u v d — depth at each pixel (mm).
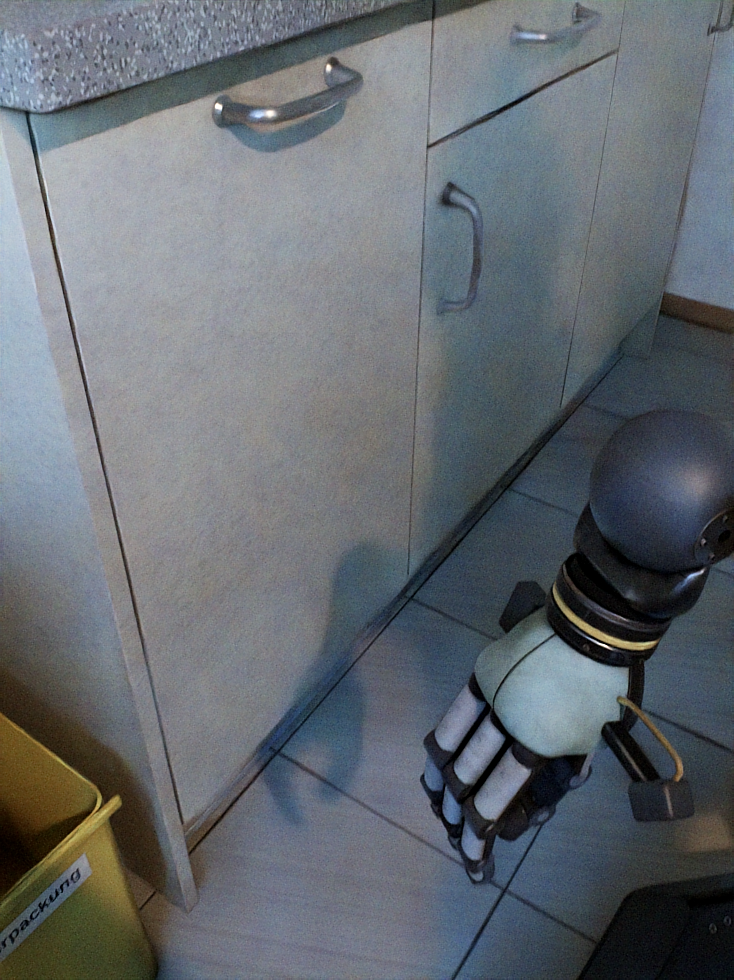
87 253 558
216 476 755
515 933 992
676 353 1998
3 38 438
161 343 642
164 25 495
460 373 1122
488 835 478
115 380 617
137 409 645
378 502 1049
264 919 1003
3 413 637
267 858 1060
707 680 1276
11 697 954
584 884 1038
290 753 1174
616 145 1316
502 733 475
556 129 1109
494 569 1448
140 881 1035
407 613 1370
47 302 545
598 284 1479
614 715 449
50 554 714
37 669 865
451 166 915
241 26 545
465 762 487
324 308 806
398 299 917
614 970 752
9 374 604
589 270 1413
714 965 715
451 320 1044
